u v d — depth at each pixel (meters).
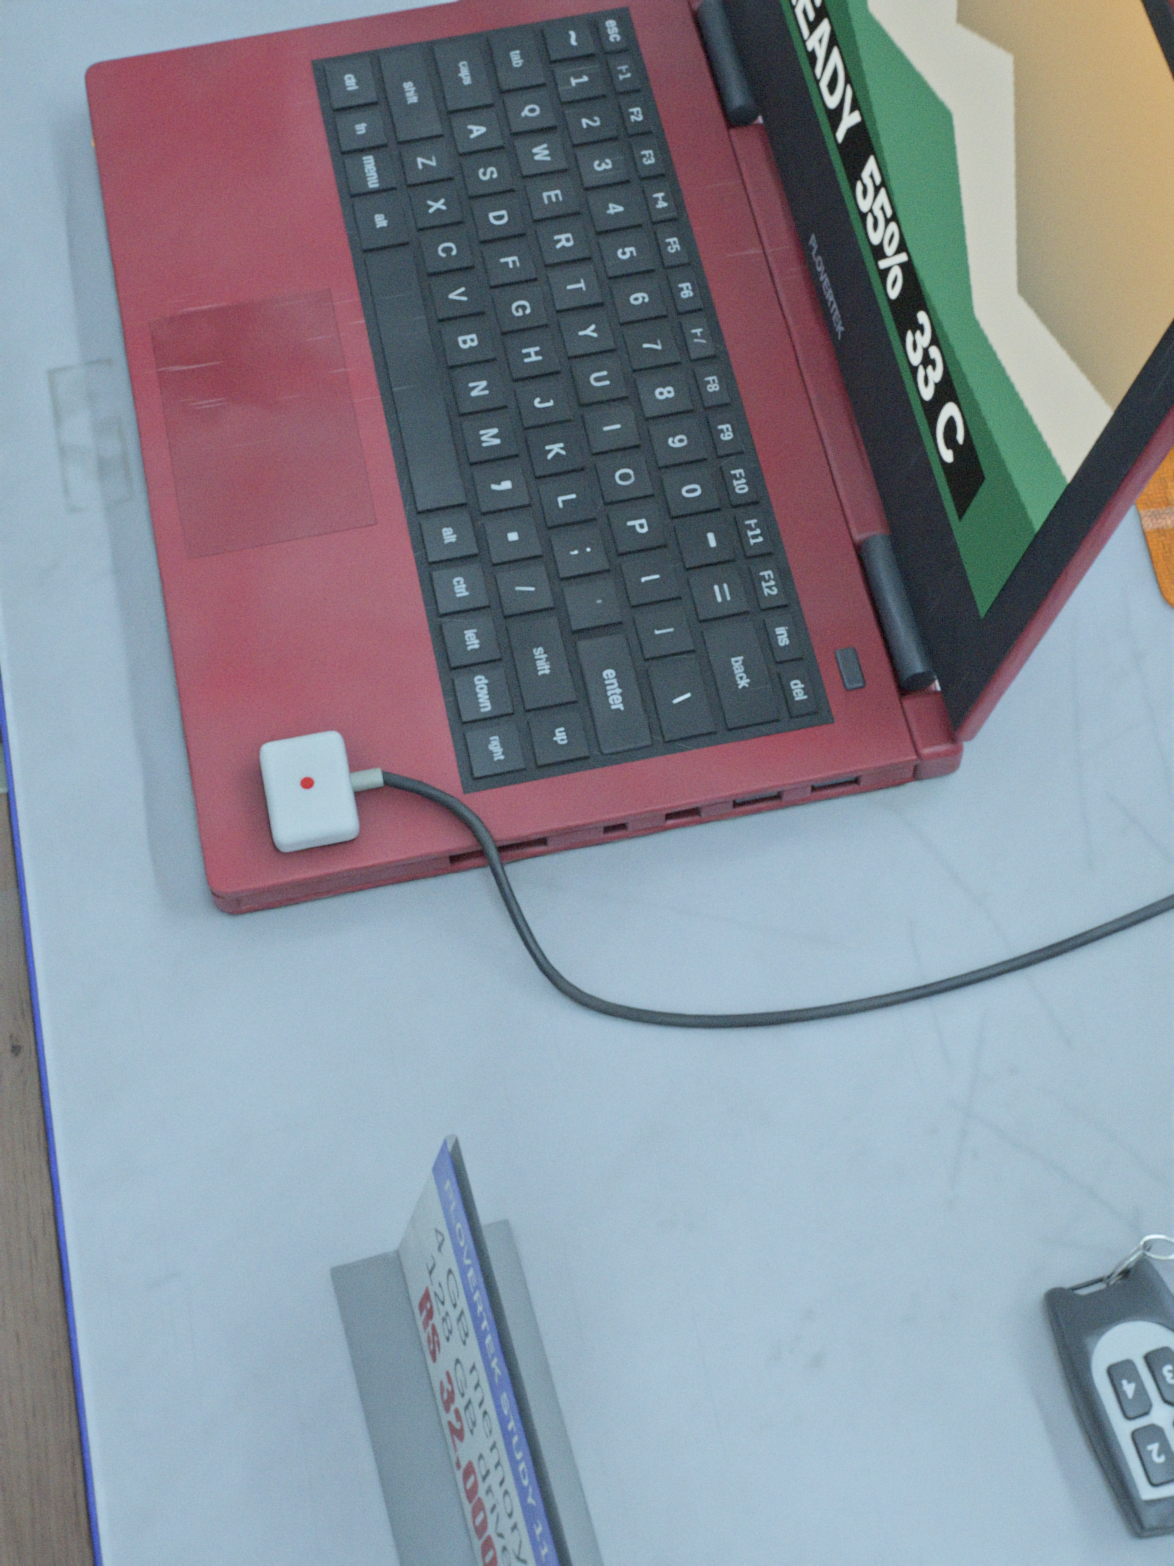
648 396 0.710
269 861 0.647
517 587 0.682
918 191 0.648
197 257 0.738
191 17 0.804
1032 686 0.685
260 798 0.656
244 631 0.679
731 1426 0.595
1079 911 0.654
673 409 0.708
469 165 0.750
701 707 0.664
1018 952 0.649
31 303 0.753
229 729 0.666
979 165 0.614
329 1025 0.644
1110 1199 0.618
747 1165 0.624
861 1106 0.631
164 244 0.741
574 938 0.654
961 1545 0.581
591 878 0.662
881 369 0.679
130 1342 0.608
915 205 0.650
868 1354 0.602
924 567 0.662
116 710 0.688
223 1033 0.644
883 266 0.671
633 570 0.684
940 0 0.628
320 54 0.773
